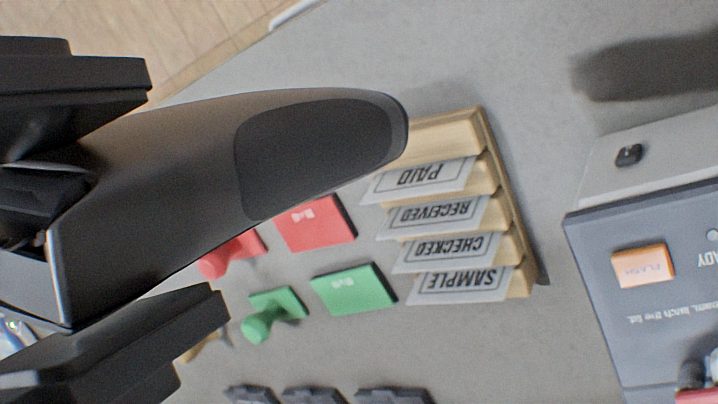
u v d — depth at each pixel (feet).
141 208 0.293
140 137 0.336
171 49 5.912
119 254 0.280
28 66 0.217
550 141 1.284
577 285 1.444
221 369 2.599
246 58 1.579
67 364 0.205
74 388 0.198
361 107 0.614
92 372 0.209
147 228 0.298
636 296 0.946
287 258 1.934
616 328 1.001
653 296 0.929
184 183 0.324
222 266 1.878
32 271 0.259
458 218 1.324
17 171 0.293
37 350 0.257
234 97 0.482
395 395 1.979
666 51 1.048
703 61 1.016
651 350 0.987
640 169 0.959
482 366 1.764
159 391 0.276
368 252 1.739
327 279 1.840
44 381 0.206
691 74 1.043
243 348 2.391
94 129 0.321
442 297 1.442
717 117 0.958
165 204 0.309
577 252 0.965
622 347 1.017
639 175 0.943
